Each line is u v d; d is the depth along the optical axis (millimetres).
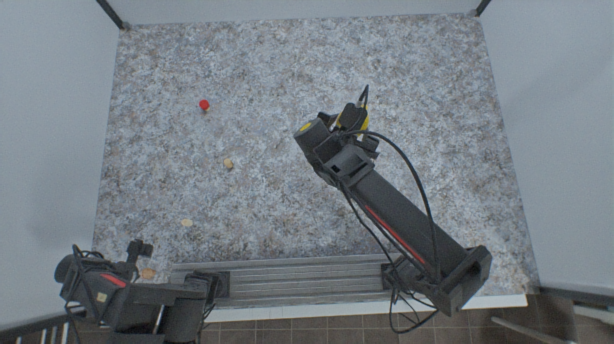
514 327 1518
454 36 1069
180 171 940
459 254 408
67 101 814
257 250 882
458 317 1687
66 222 792
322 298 813
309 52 1050
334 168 509
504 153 961
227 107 996
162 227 897
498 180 939
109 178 934
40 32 737
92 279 494
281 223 902
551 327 1677
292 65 1036
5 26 649
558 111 778
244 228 898
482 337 1663
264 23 1078
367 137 643
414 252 438
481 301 853
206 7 1016
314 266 834
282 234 894
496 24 1002
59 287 760
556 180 793
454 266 403
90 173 890
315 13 1064
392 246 887
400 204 450
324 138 538
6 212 633
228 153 956
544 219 838
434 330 1671
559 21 763
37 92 721
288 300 811
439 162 952
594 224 695
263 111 993
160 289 427
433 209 915
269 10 1041
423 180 937
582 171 719
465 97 1009
